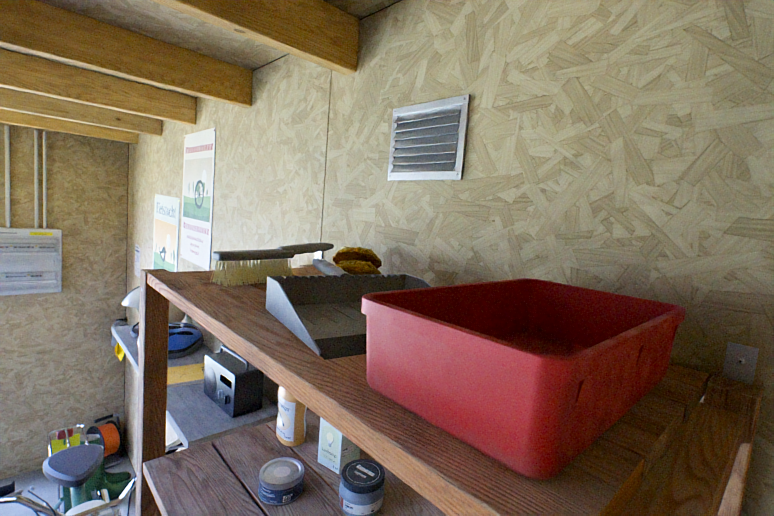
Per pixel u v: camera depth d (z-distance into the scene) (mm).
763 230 429
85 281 2781
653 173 503
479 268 694
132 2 940
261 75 1306
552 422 224
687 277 478
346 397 321
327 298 623
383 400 321
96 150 2731
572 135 576
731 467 342
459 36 722
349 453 835
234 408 1139
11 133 2436
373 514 709
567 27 580
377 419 291
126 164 2859
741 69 441
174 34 1105
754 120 434
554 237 597
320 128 1055
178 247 1993
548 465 229
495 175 669
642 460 269
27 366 2624
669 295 492
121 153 2831
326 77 1033
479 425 254
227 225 1526
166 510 684
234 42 1125
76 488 1690
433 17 766
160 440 821
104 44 1069
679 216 484
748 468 426
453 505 227
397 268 844
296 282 591
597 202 552
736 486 409
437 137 754
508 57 650
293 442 892
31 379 2647
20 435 2644
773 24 423
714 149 459
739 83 443
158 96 1671
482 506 213
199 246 1755
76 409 2838
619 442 289
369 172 908
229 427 1096
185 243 1899
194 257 1804
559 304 516
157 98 1669
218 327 492
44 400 2707
